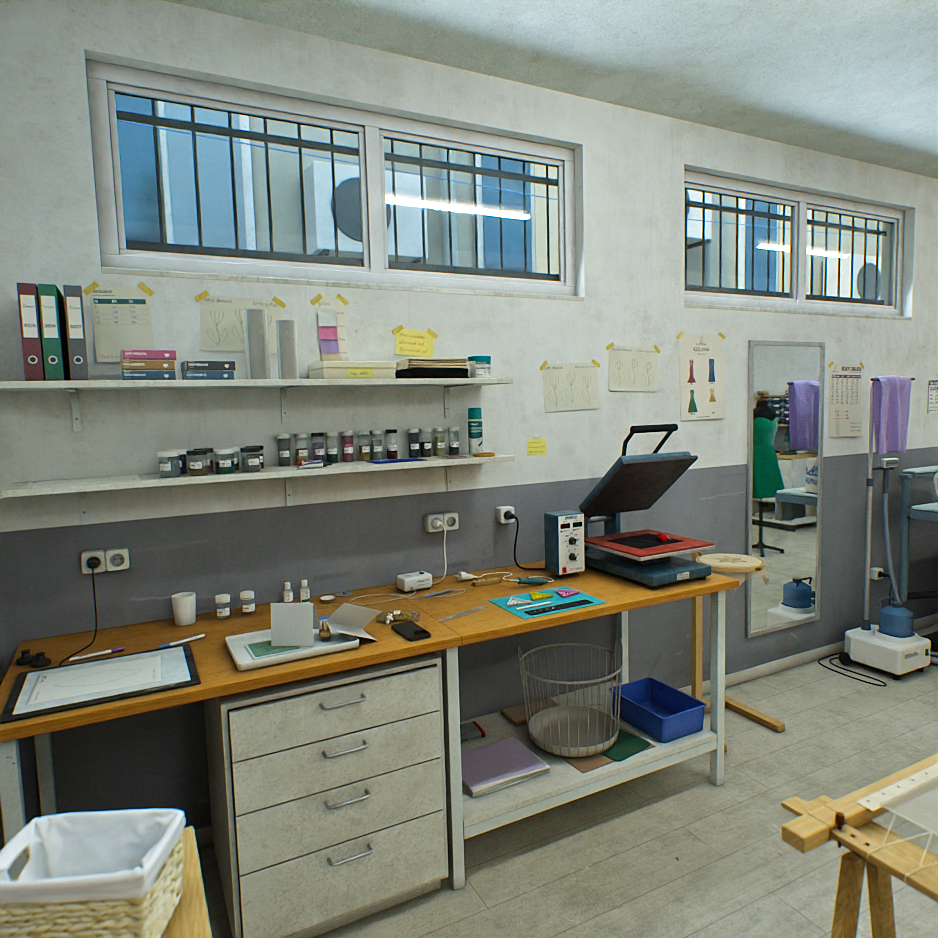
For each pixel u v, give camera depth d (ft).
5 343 6.684
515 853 7.621
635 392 10.456
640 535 9.256
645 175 10.254
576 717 9.190
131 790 7.501
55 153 6.767
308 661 6.139
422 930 6.537
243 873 5.947
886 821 8.013
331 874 6.332
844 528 13.118
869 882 4.017
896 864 3.517
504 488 9.476
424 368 8.057
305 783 6.154
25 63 6.603
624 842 7.760
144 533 7.383
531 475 9.671
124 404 7.206
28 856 3.343
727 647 11.815
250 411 7.812
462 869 7.087
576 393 9.931
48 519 6.956
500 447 9.400
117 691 5.522
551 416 9.761
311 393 8.126
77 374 6.334
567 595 7.918
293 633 6.459
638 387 10.460
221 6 7.250
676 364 10.808
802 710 10.905
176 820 3.394
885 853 3.604
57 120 6.756
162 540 7.472
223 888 6.829
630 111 10.040
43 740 6.874
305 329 8.040
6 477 6.764
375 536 8.632
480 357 8.536
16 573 6.859
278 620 6.468
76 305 6.293
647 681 9.702
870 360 13.133
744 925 6.491
